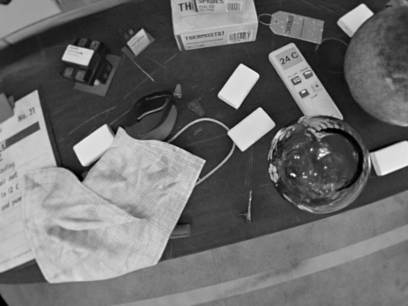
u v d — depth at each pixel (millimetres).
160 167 376
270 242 1186
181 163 373
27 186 375
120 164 373
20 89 417
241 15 380
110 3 468
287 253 1175
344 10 439
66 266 353
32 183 376
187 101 406
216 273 1161
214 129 396
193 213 371
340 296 1127
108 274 354
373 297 1120
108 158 371
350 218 1202
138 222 355
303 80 391
